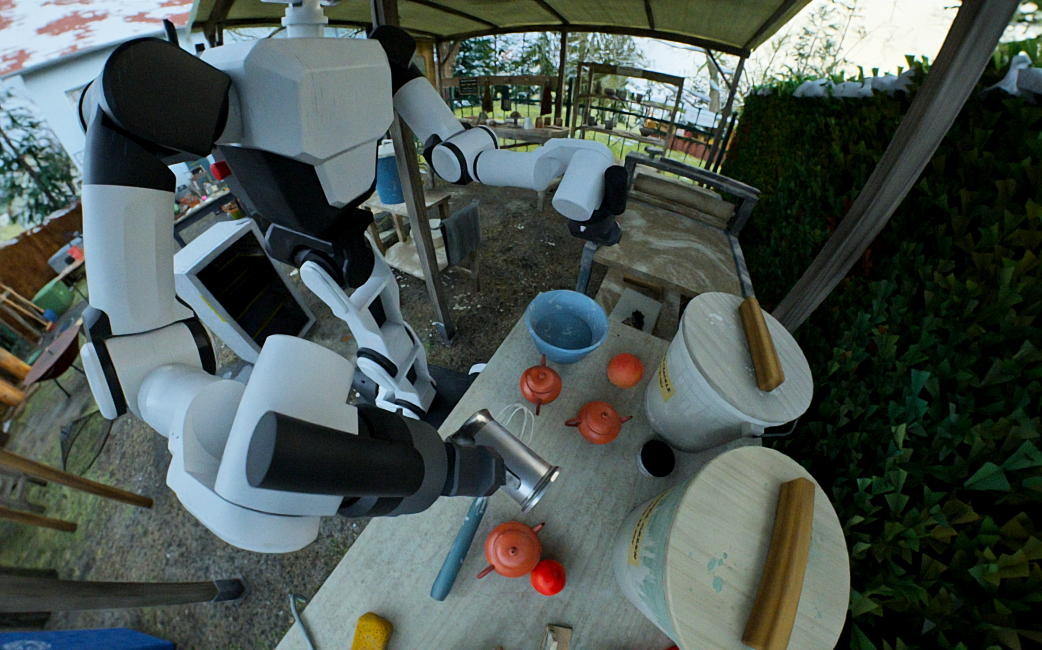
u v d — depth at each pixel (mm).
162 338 152
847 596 105
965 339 151
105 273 97
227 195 1989
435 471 188
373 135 351
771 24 797
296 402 115
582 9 1476
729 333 369
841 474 374
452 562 319
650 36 1594
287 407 111
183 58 92
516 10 1628
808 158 735
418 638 249
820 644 85
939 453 152
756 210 1247
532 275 2052
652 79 1849
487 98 2700
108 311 104
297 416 114
